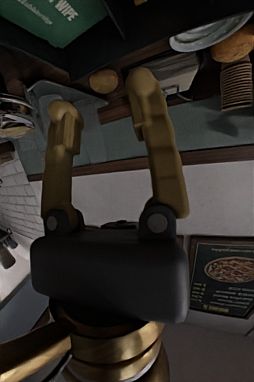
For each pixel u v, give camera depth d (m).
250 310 0.543
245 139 0.314
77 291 0.051
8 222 1.522
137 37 0.088
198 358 0.656
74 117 0.096
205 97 0.303
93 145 0.525
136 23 0.083
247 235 0.417
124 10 0.081
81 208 0.727
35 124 0.159
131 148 0.468
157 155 0.063
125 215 0.617
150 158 0.065
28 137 0.666
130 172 0.511
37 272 0.059
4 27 0.062
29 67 0.149
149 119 0.067
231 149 0.336
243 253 0.438
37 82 0.168
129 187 0.542
